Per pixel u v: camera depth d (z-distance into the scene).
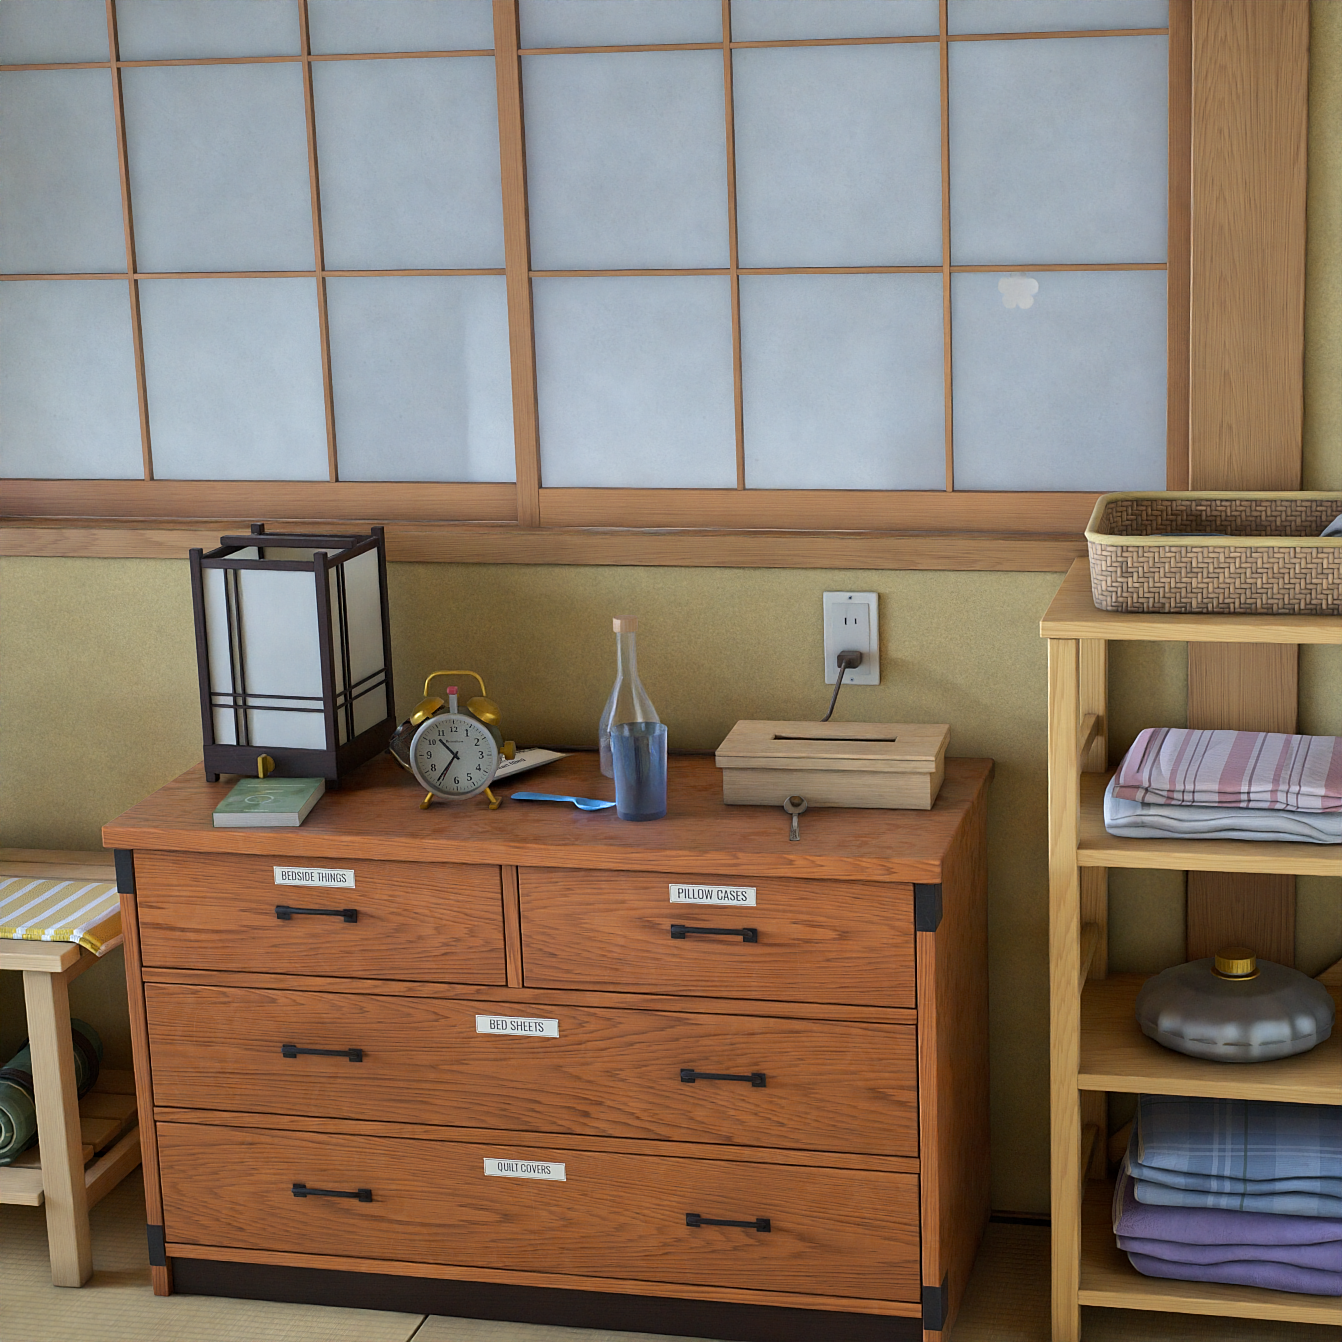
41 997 3.621
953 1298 3.506
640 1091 3.439
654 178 3.668
